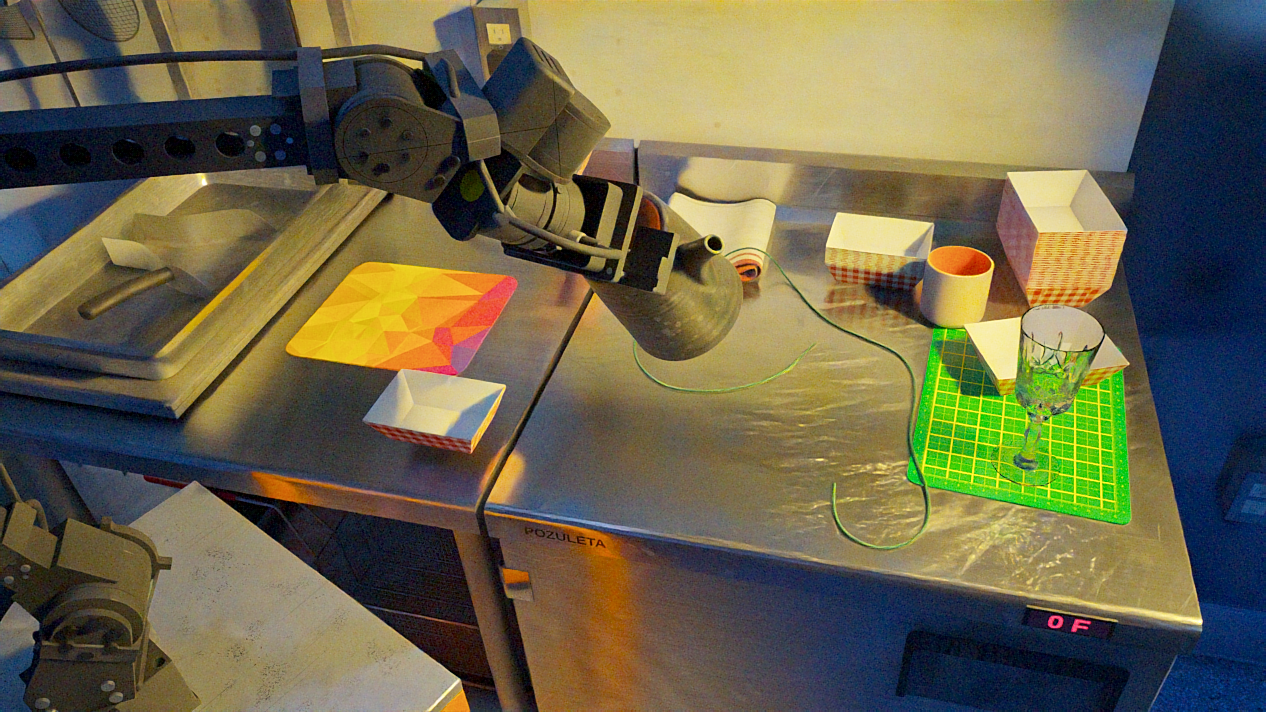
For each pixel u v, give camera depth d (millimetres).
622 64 1412
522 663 1601
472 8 1419
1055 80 1266
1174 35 1193
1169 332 1450
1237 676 1801
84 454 1155
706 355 1197
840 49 1315
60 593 698
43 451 1176
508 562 1086
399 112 545
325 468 1076
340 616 889
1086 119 1287
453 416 1087
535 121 576
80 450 1152
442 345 1240
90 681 729
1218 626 1789
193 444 1121
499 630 1272
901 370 1152
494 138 570
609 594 1074
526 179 609
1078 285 1187
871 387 1131
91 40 1638
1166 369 1491
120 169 535
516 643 1633
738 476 1030
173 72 1536
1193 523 1666
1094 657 930
